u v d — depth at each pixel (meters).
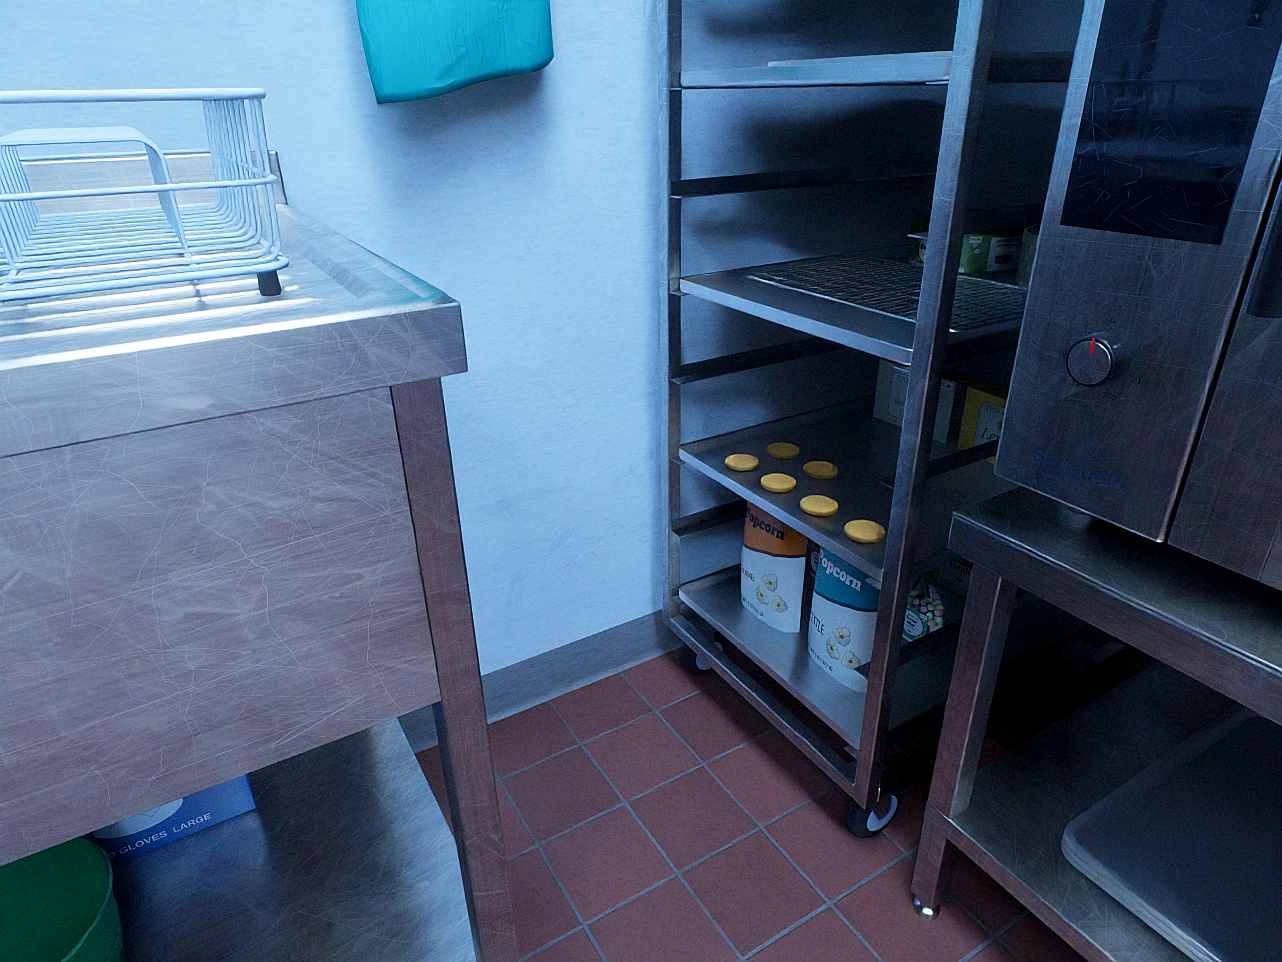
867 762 1.073
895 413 1.431
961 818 0.994
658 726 1.429
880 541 1.071
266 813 1.019
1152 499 0.679
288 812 1.020
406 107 1.011
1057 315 0.712
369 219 1.037
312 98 0.954
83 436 0.423
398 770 1.081
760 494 1.201
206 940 0.866
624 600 1.520
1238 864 0.906
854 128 1.390
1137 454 0.681
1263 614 0.660
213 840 0.983
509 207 1.126
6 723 0.461
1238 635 0.636
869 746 1.061
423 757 1.372
